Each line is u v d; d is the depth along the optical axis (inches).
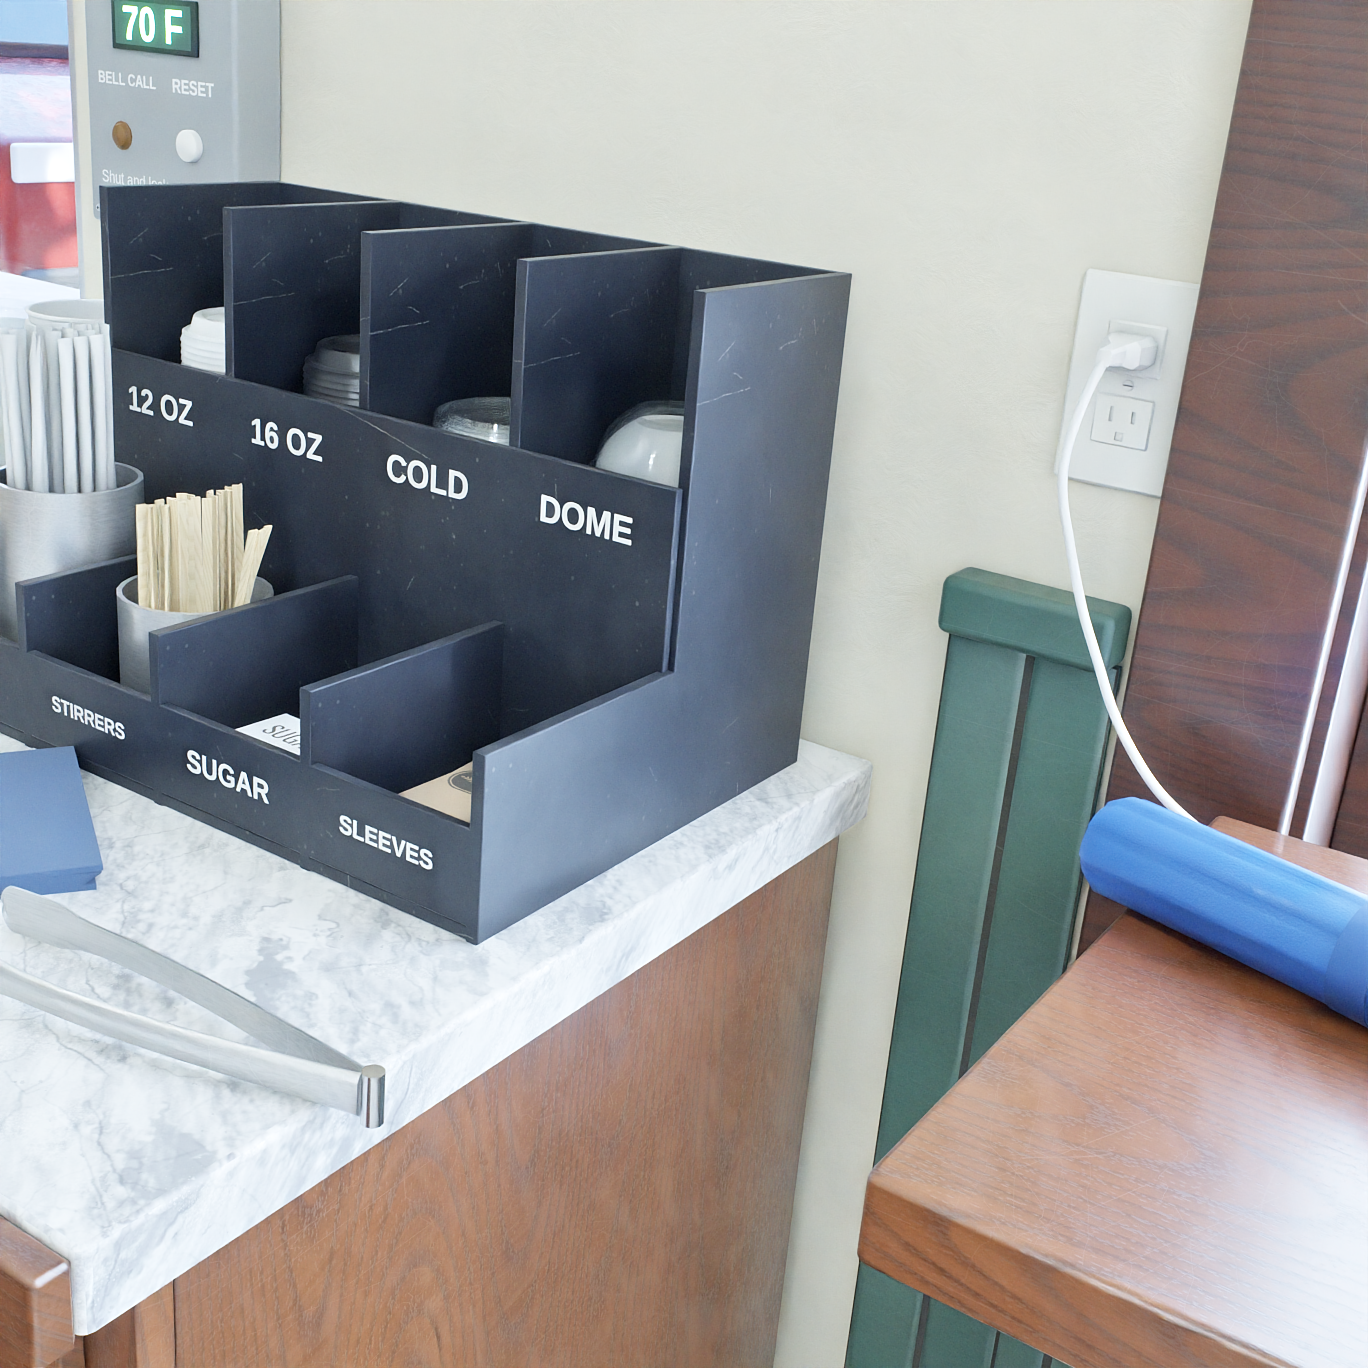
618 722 34.18
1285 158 32.57
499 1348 34.74
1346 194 32.13
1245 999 28.64
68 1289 23.40
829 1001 44.89
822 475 38.73
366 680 34.18
